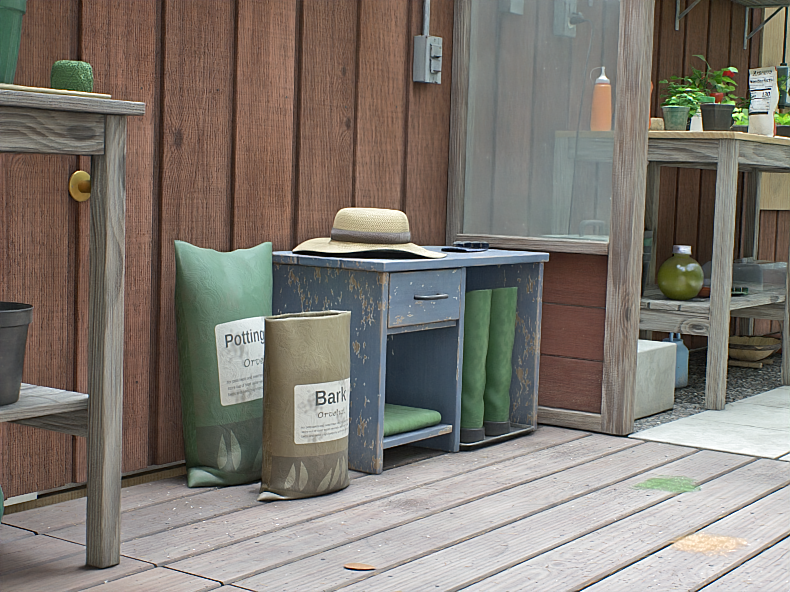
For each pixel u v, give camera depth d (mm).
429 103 3535
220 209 2899
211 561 2170
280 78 3030
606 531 2440
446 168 3627
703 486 2840
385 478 2816
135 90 2667
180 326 2687
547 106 4066
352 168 3296
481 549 2293
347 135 3252
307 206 3146
